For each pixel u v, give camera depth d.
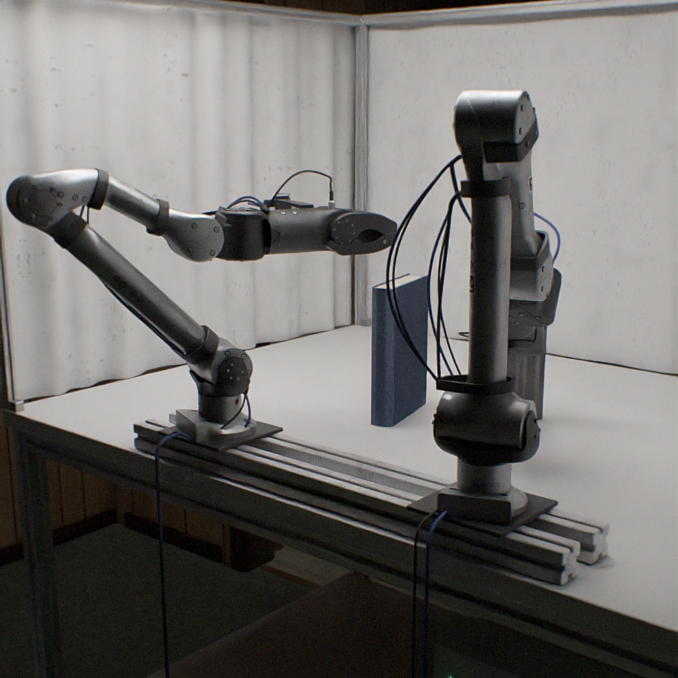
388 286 1.182
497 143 1.102
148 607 2.968
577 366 2.107
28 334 1.852
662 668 1.069
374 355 1.680
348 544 1.315
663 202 1.988
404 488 1.345
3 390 1.799
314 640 2.319
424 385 1.819
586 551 1.183
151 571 3.201
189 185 2.071
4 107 1.735
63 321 1.899
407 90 2.335
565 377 2.020
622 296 2.090
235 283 2.220
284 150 2.248
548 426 1.705
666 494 1.401
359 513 1.308
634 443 1.617
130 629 2.842
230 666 2.211
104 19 1.853
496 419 1.181
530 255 1.233
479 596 1.203
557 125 2.107
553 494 1.401
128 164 1.943
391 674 2.178
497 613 1.191
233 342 2.250
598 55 2.018
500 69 2.172
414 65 2.309
